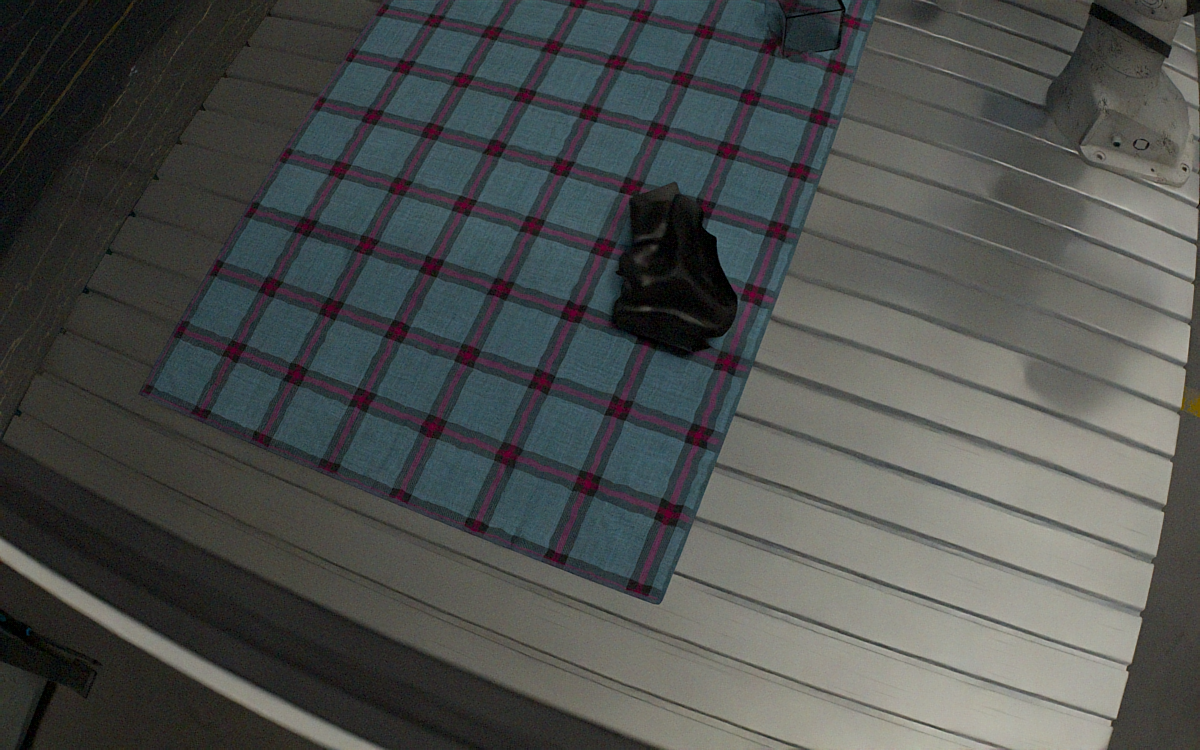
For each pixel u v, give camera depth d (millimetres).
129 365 1162
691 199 1181
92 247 1207
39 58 994
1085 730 895
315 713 271
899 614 968
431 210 1207
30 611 1958
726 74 1253
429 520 1052
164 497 1088
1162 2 844
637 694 973
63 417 1142
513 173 1218
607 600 1002
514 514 1045
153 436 1120
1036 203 1142
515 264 1165
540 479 1058
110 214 1220
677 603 994
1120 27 986
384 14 1353
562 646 987
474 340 1131
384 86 1296
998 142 1182
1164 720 1660
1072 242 1117
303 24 1364
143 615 286
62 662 1783
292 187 1243
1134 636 927
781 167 1189
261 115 1300
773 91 1237
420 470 1074
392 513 1058
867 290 1114
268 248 1208
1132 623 933
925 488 1017
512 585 1016
